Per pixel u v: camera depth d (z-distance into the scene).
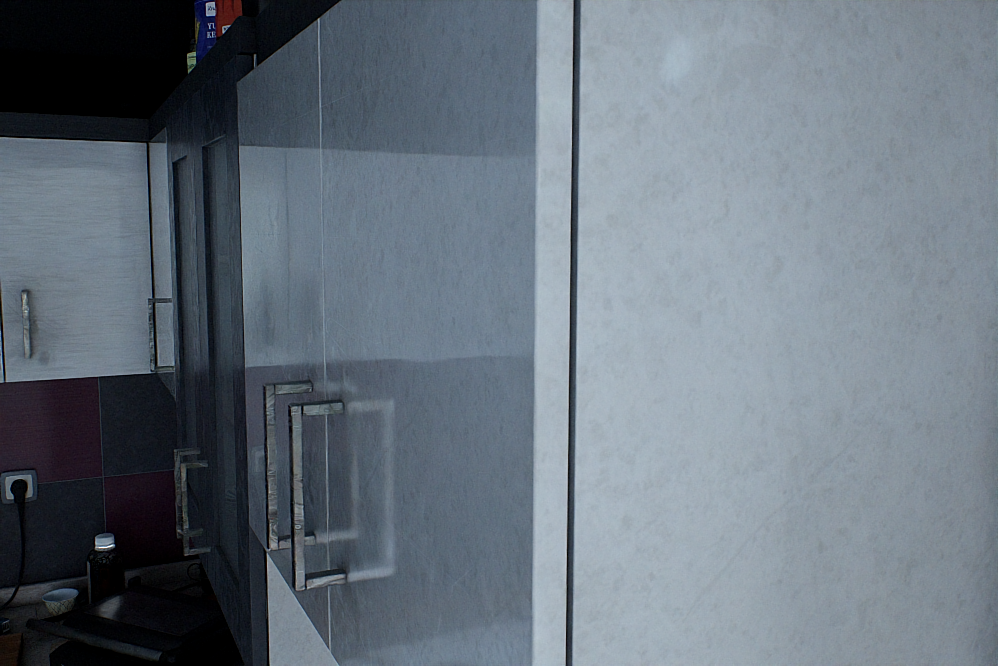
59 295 1.957
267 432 0.749
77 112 2.222
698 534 0.446
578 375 0.407
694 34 0.415
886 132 0.472
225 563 1.266
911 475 0.507
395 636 0.592
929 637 0.527
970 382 0.520
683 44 0.413
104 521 2.347
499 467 0.437
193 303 1.426
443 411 0.499
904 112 0.476
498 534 0.441
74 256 1.961
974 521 0.534
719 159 0.429
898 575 0.510
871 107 0.466
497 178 0.425
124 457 2.351
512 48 0.405
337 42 0.650
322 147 0.699
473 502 0.467
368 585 0.641
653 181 0.414
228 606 1.240
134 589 2.077
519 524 0.420
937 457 0.514
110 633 1.877
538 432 0.403
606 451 0.418
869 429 0.489
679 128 0.417
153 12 2.272
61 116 1.927
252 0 1.085
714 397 0.442
